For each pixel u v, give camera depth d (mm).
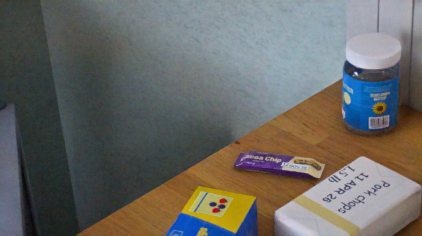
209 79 1911
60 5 2209
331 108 1547
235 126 1914
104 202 2456
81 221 2599
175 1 1886
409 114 1521
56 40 2289
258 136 1493
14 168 1560
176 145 2099
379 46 1430
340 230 1213
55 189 2514
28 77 2323
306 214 1243
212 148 2004
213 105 1938
